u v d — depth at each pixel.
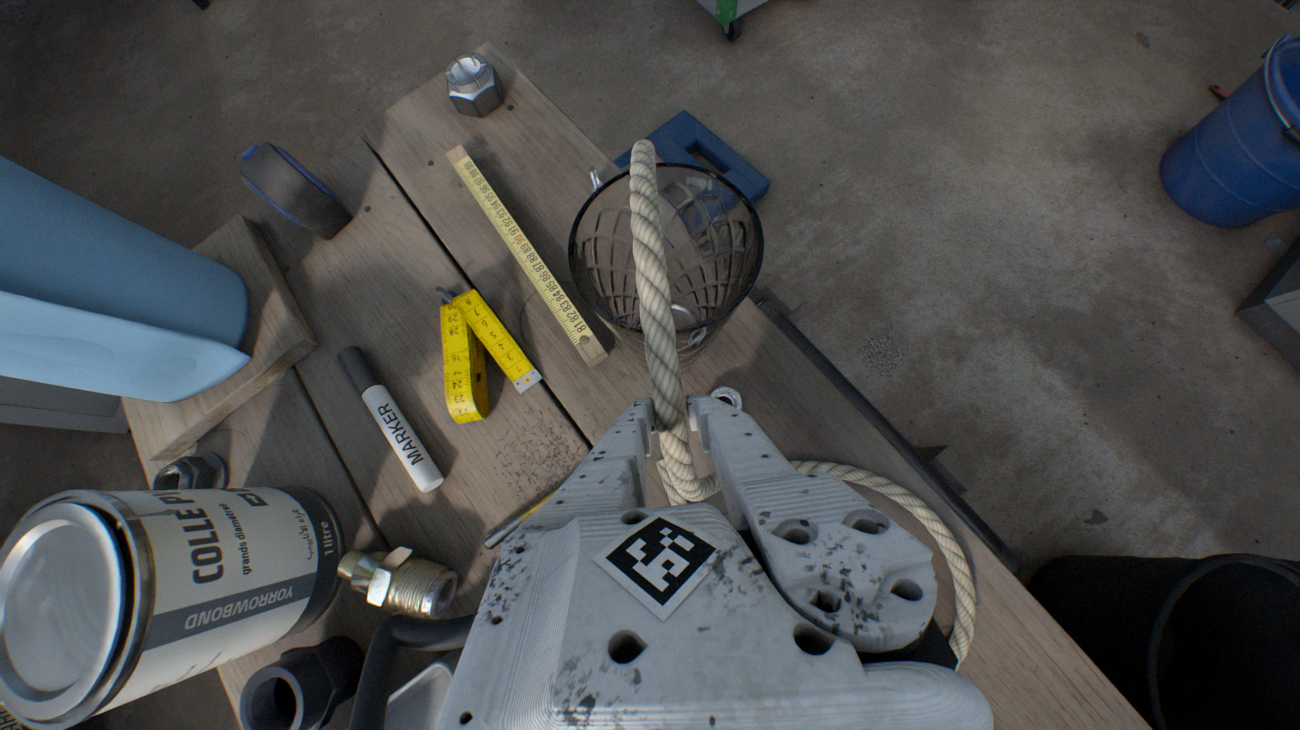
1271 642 0.478
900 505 0.257
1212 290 0.744
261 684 0.227
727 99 0.977
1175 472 0.677
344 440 0.310
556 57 1.072
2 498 0.936
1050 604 0.601
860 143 0.908
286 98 1.158
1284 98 0.573
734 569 0.054
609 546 0.060
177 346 0.275
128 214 1.122
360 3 1.230
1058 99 0.884
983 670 0.230
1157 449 0.690
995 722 0.222
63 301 0.215
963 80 0.922
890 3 1.001
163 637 0.176
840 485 0.067
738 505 0.075
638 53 1.044
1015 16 0.953
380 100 1.107
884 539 0.054
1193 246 0.769
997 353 0.764
